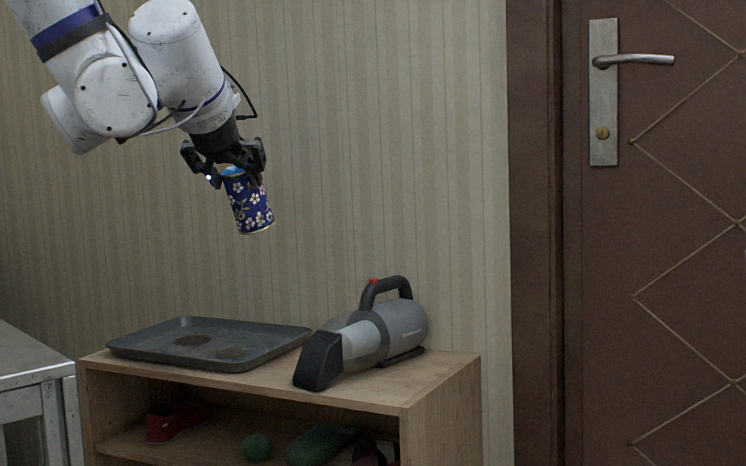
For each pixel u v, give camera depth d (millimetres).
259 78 1723
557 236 1486
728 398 1406
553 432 1530
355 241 1673
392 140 1601
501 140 1498
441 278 1595
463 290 1577
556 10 1434
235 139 1384
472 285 1567
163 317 1949
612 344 1487
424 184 1583
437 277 1599
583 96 1447
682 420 1448
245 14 1716
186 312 1913
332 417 1739
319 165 1686
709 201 1371
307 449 1518
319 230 1709
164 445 1663
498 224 1525
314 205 1706
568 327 1528
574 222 1493
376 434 1671
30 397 966
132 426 1771
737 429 1407
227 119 1352
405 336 1528
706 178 1370
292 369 1538
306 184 1708
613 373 1494
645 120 1403
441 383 1429
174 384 1883
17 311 2190
